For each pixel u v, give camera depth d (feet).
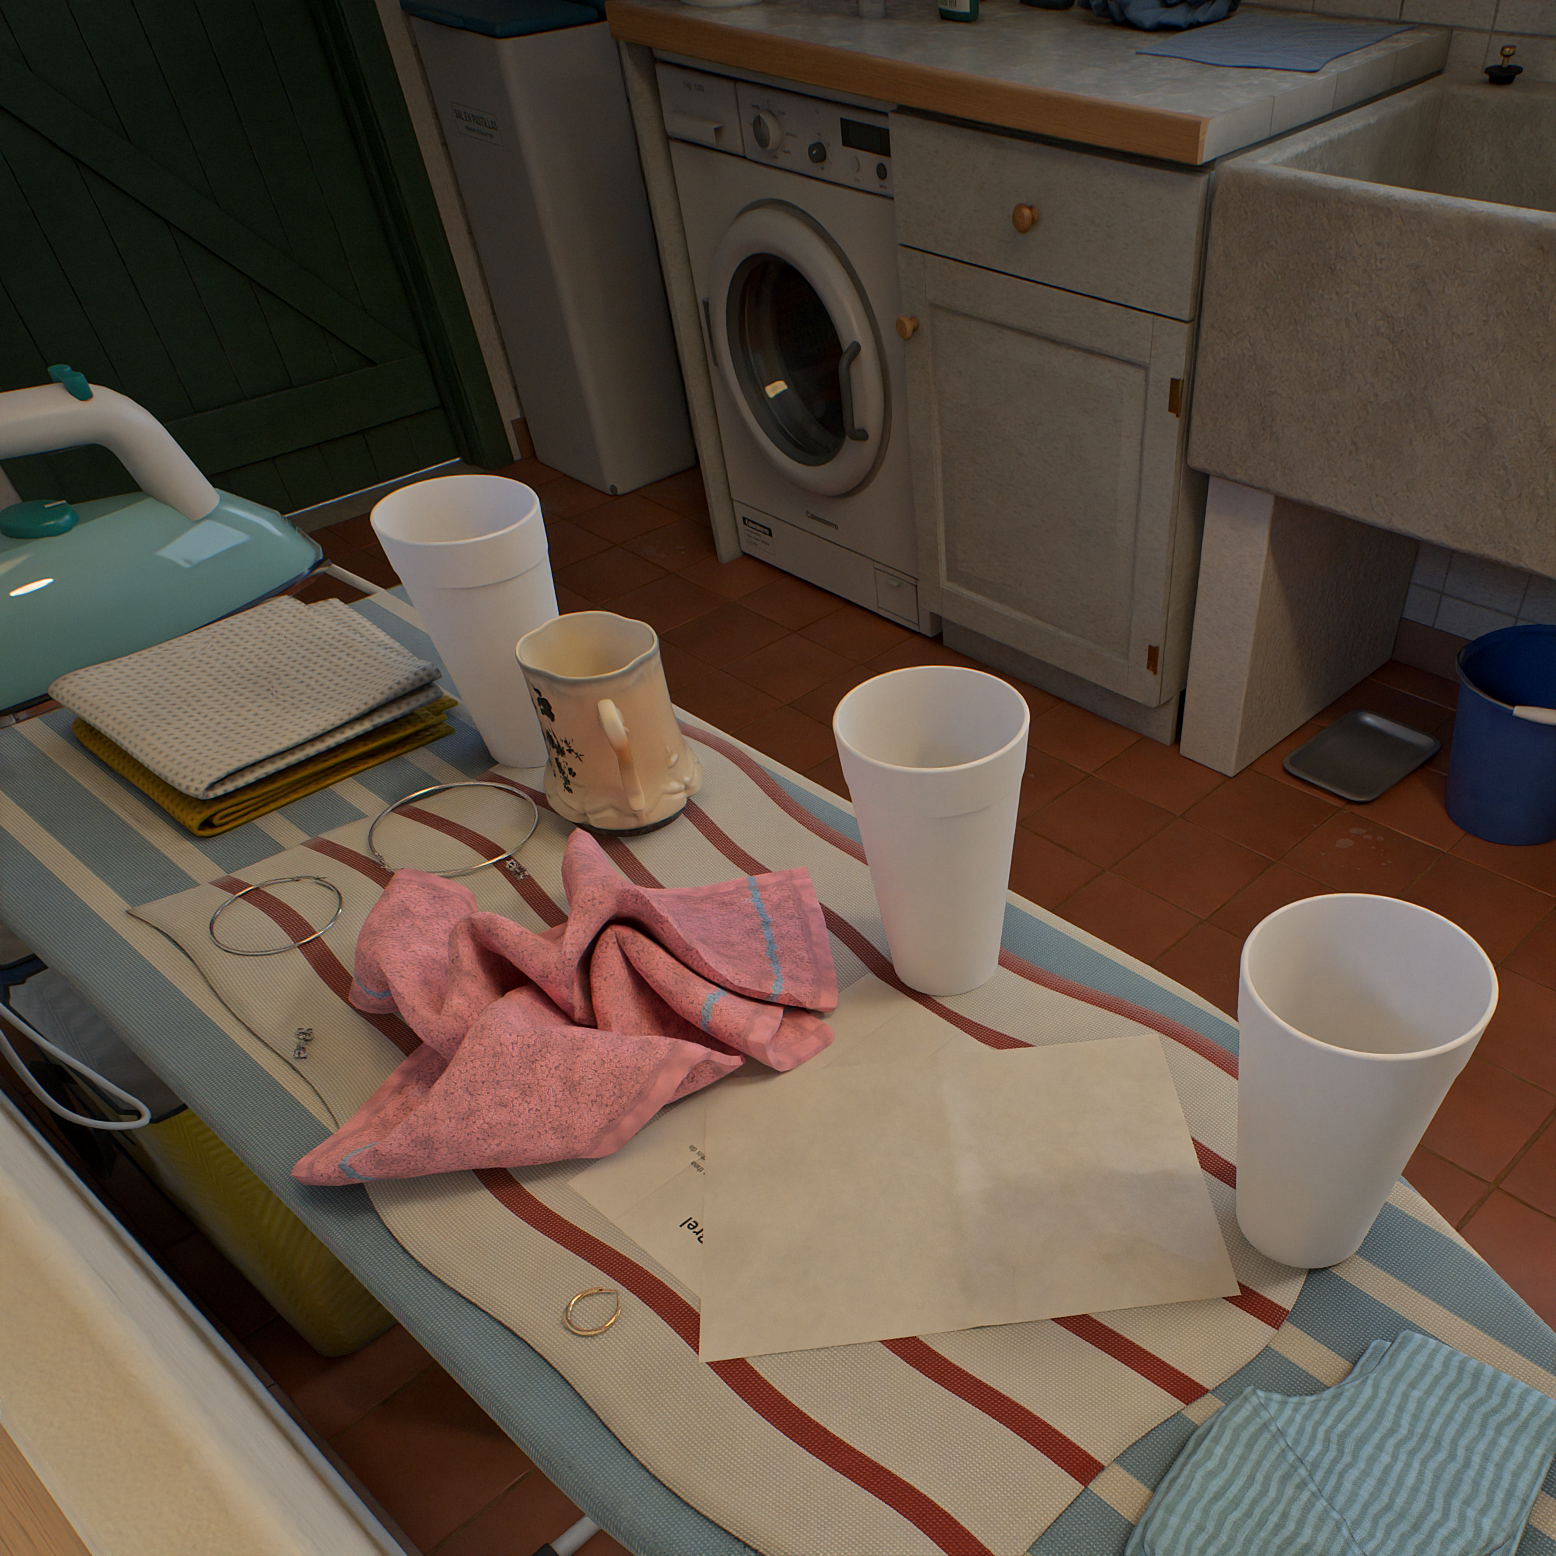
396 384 10.011
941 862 1.778
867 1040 1.946
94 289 8.552
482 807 2.372
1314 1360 1.564
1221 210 5.587
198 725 2.372
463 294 9.771
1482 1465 1.408
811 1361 1.570
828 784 7.527
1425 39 6.250
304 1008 2.011
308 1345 4.994
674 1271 1.663
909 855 1.773
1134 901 6.751
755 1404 1.530
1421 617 8.066
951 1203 1.726
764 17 6.953
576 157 8.837
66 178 8.233
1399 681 8.173
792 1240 1.690
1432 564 7.834
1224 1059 1.906
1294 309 5.601
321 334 9.553
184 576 2.809
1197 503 6.715
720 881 2.219
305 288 9.315
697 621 8.861
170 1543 0.680
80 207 8.334
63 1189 1.636
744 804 2.370
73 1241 0.898
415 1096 1.844
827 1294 1.632
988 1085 1.875
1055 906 6.743
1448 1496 1.384
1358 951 1.508
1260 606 6.747
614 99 8.852
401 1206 1.744
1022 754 1.732
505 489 2.273
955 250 6.606
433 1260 1.682
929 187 6.512
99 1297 0.794
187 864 2.269
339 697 2.434
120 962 2.096
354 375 9.778
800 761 7.695
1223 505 6.531
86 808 2.382
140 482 2.756
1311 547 6.844
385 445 10.201
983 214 6.386
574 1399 1.545
